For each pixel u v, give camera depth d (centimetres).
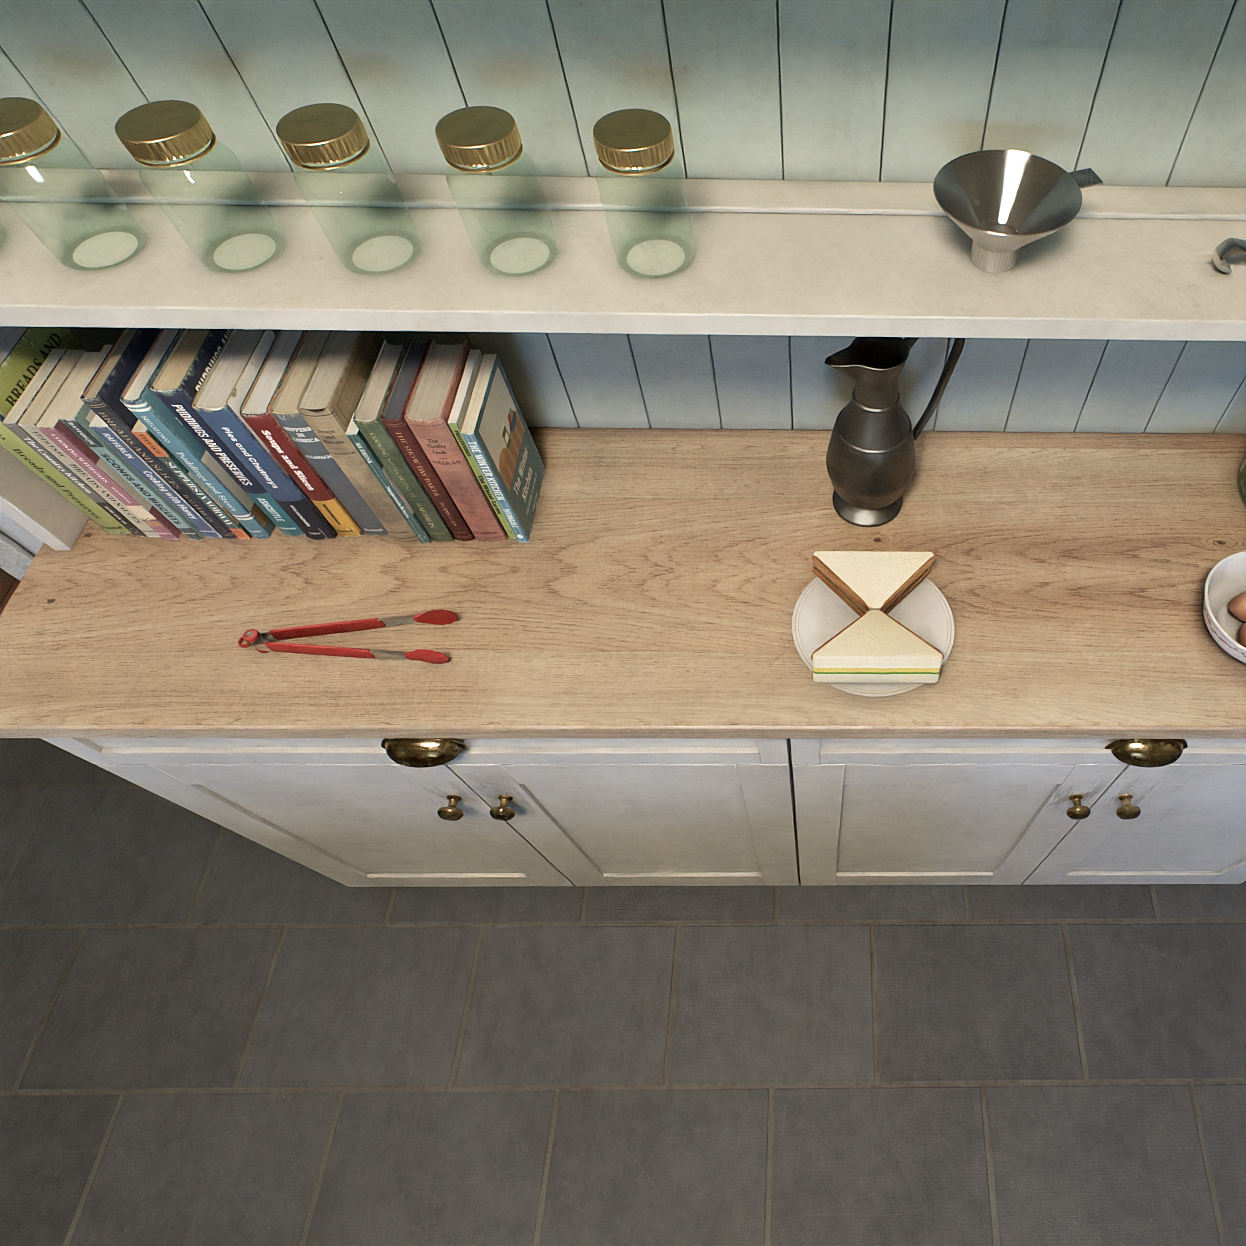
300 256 72.4
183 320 69.8
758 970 159.5
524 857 140.7
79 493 91.9
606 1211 139.7
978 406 105.9
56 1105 145.7
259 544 98.0
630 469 105.2
